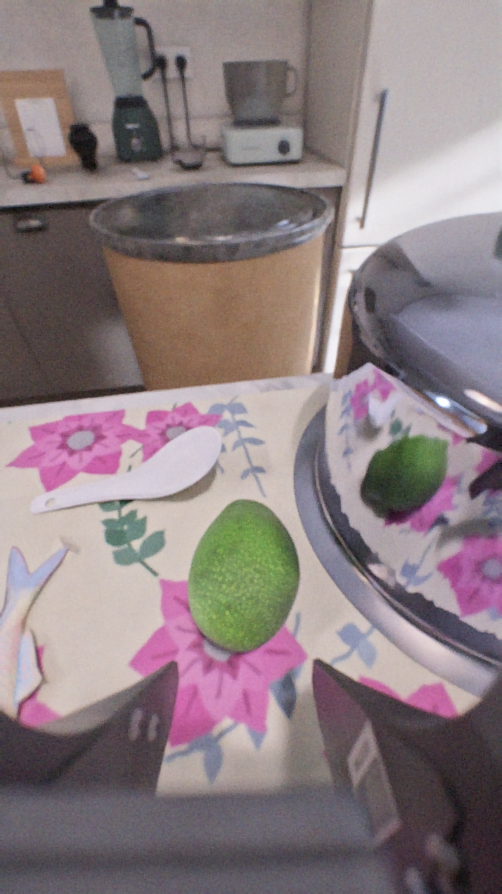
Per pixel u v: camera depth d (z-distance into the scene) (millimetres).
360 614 194
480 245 155
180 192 969
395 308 137
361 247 1292
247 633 148
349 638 186
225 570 152
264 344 857
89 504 248
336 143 1194
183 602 200
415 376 122
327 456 219
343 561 213
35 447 288
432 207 1220
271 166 1181
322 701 116
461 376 111
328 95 1206
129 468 269
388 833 67
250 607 147
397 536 164
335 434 196
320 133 1323
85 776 61
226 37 1271
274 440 287
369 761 76
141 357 964
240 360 865
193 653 182
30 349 1412
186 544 225
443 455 122
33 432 301
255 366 891
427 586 165
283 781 147
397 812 64
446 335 119
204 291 734
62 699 170
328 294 1469
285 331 869
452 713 162
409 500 147
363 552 198
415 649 180
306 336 961
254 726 161
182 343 833
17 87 1213
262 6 1231
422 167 1130
